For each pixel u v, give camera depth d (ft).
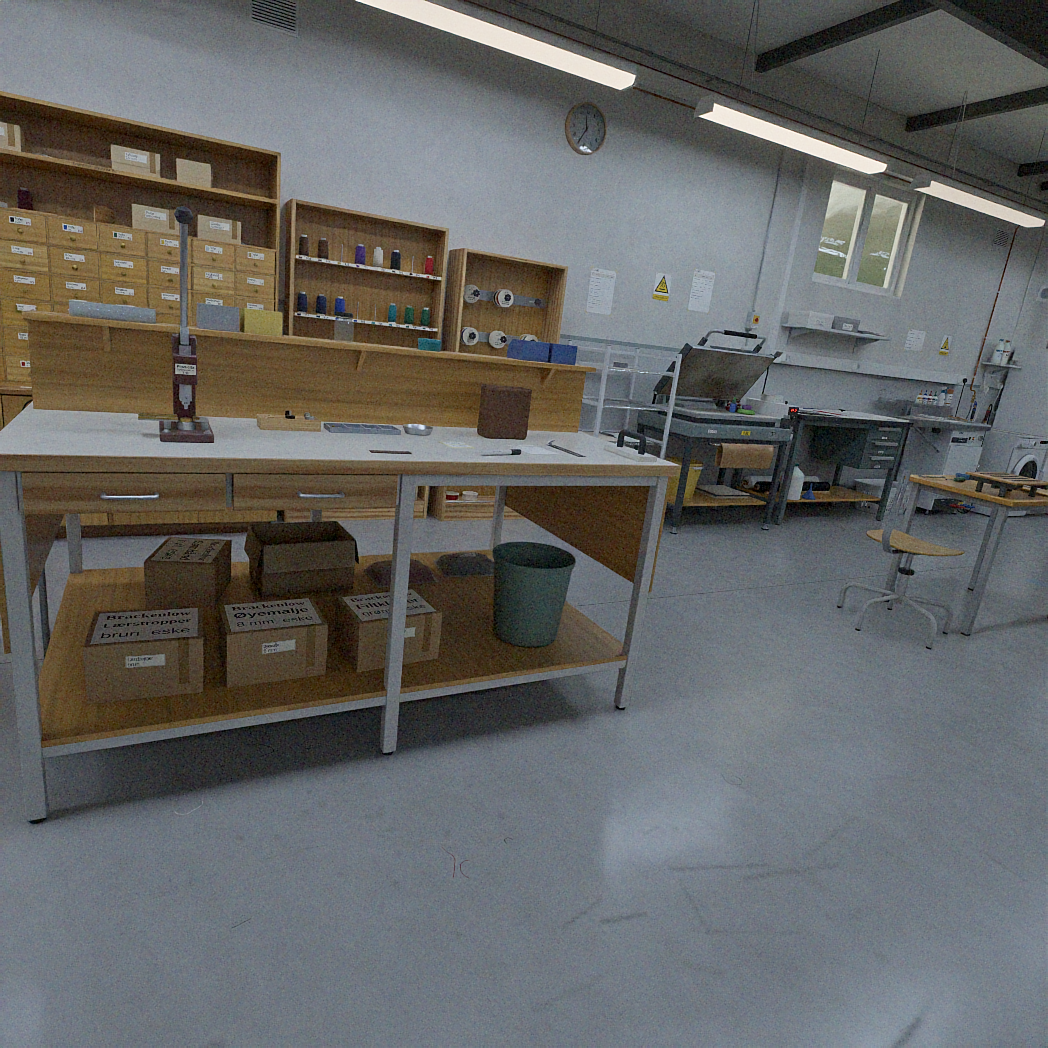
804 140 13.751
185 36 10.993
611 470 6.781
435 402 7.789
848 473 21.837
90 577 8.132
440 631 7.085
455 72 13.015
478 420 7.597
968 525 20.998
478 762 6.699
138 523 11.460
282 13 11.475
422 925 4.815
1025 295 23.423
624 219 15.564
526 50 10.873
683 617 10.993
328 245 12.530
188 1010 4.056
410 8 9.893
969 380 23.400
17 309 10.159
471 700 7.799
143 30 10.732
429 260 13.412
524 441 7.555
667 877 5.521
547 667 7.265
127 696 5.795
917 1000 4.690
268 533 8.804
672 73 15.080
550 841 5.763
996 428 24.422
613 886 5.364
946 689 9.526
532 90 13.780
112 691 5.733
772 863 5.814
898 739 8.054
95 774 5.914
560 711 7.790
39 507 4.644
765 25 14.501
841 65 15.965
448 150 13.363
